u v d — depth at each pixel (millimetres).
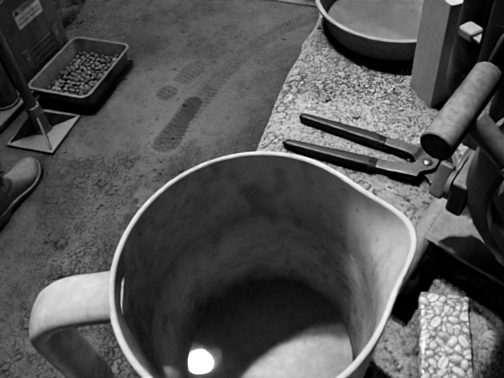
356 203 317
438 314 425
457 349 401
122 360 1272
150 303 314
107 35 2386
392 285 276
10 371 1241
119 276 272
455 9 547
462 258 431
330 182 327
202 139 1876
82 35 2387
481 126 301
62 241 1541
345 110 639
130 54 2276
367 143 588
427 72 623
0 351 1279
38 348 268
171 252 335
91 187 1702
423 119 626
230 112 1986
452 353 399
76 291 267
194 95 2061
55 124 1909
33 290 1414
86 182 1718
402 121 623
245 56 2259
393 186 547
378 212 307
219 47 2309
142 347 277
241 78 2146
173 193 318
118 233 1567
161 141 1860
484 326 430
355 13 799
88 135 1888
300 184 344
